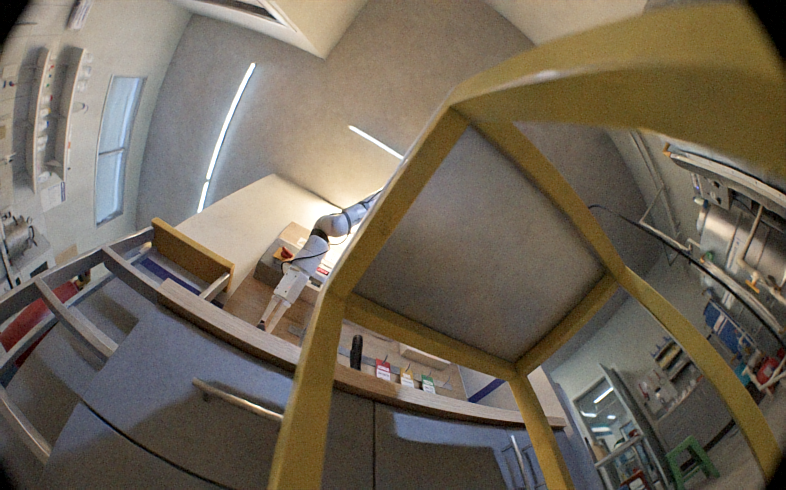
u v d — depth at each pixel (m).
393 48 1.615
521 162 0.248
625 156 1.938
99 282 0.438
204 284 0.818
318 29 1.152
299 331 0.925
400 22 1.496
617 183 2.163
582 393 3.085
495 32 1.510
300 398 0.186
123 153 1.545
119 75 0.933
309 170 2.098
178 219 2.223
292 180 2.132
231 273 0.810
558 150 2.026
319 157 2.048
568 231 0.325
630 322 2.875
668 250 2.489
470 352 0.408
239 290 0.897
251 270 1.022
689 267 2.003
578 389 3.194
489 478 0.365
